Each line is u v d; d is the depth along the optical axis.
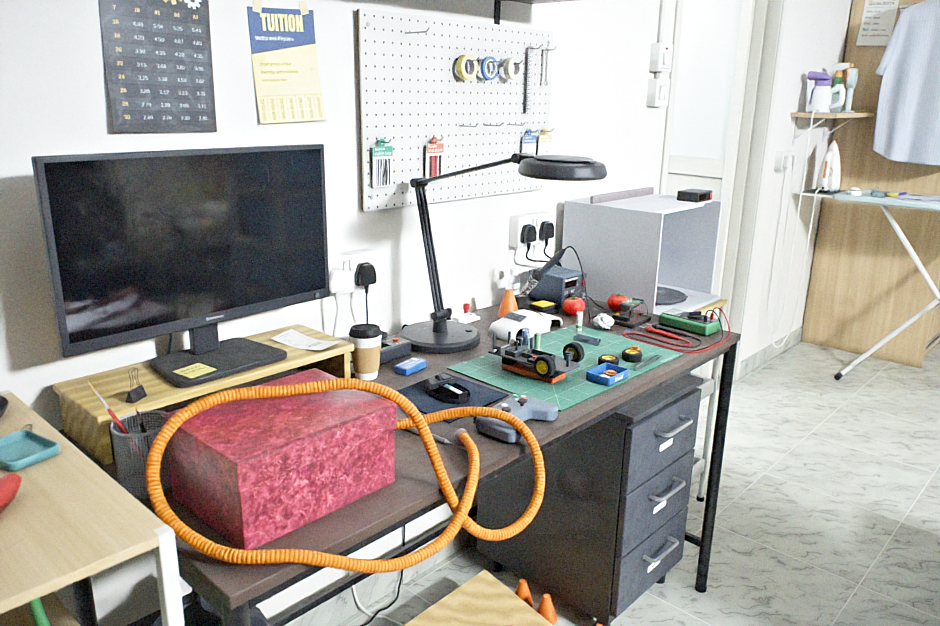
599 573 1.787
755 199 3.264
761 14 3.070
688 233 2.289
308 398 1.065
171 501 1.028
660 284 2.383
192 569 0.895
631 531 1.742
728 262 3.378
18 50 1.105
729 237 3.351
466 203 1.894
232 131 1.383
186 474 0.991
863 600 1.985
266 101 1.414
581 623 1.878
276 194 1.327
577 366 1.463
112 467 1.117
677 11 2.436
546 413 1.292
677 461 1.858
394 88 1.617
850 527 2.323
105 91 1.206
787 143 3.395
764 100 3.154
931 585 2.052
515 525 1.135
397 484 1.084
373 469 1.052
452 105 1.756
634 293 2.053
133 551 0.760
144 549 0.768
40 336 1.210
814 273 3.985
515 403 1.311
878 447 2.863
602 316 1.807
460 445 1.207
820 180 3.567
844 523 2.344
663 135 2.554
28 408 1.079
